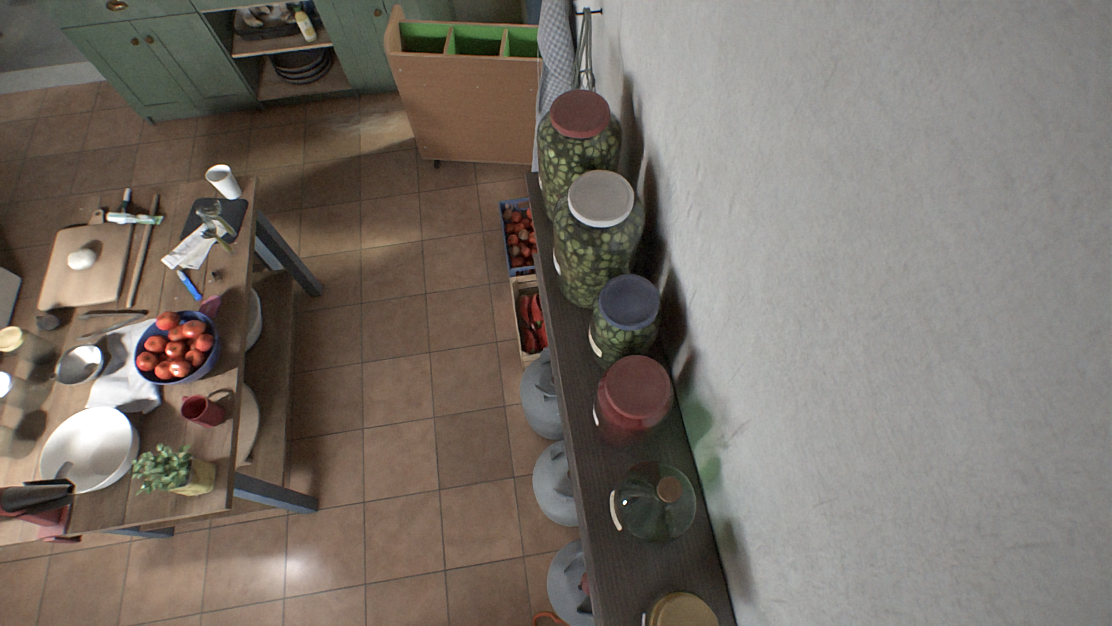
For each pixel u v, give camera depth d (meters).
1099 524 0.271
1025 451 0.307
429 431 2.492
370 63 3.151
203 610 2.192
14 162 3.199
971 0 0.298
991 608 0.349
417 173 3.125
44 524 1.581
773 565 0.705
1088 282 0.259
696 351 0.896
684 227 0.862
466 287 2.806
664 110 0.869
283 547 2.289
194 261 1.994
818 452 0.544
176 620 2.179
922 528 0.405
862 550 0.490
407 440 2.475
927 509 0.396
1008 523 0.326
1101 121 0.243
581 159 1.020
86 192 3.098
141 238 2.042
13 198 3.087
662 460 1.008
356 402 2.554
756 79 0.554
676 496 0.733
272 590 2.220
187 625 2.171
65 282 1.945
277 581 2.234
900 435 0.415
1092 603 0.280
